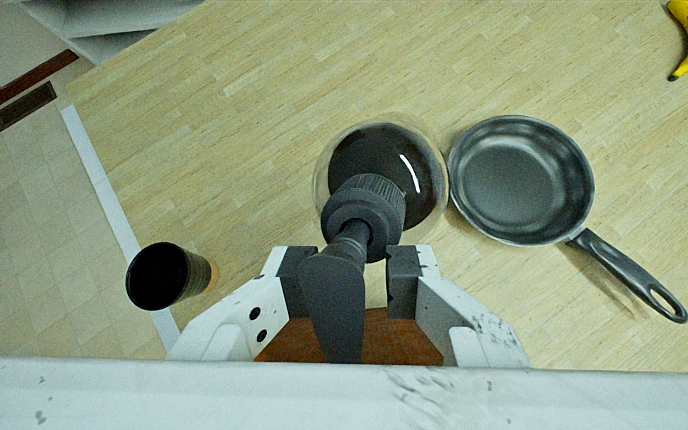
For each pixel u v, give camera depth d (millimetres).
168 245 361
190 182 490
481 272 413
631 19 500
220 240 459
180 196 485
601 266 402
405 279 78
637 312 384
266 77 533
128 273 354
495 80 492
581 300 393
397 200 101
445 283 74
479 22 525
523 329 390
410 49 522
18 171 1389
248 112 516
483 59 504
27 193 1353
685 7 471
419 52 519
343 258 64
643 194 423
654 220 412
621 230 412
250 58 547
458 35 521
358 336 72
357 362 76
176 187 490
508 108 476
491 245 422
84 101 554
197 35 573
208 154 501
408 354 160
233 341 61
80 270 1231
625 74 474
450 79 499
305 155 485
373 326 260
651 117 452
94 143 527
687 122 445
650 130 446
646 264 398
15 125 1463
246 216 465
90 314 1178
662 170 429
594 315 387
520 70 492
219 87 536
